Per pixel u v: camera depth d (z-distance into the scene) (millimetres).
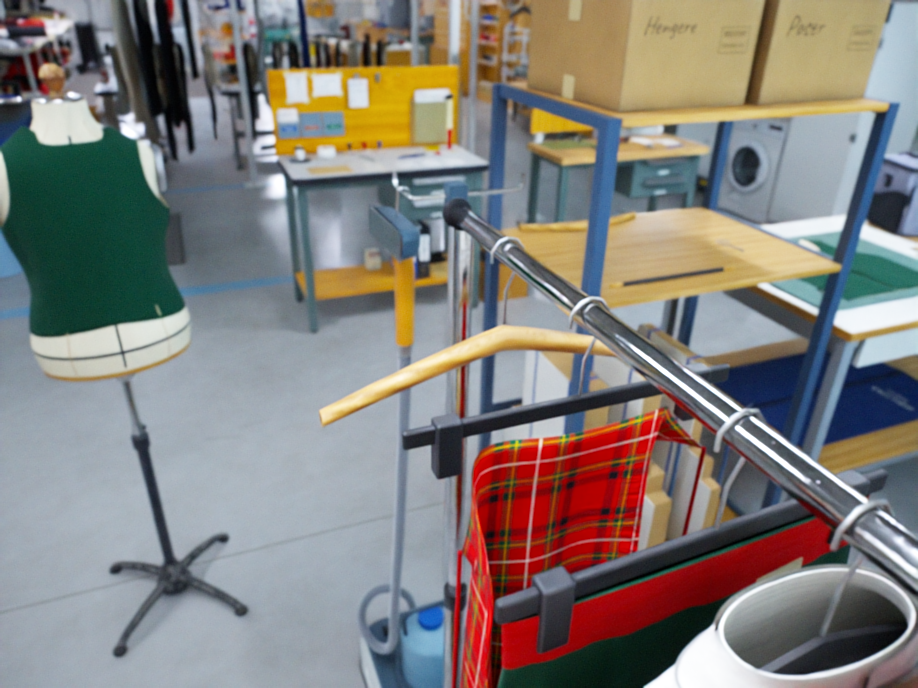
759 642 437
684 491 2225
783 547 510
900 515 2660
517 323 4105
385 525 2567
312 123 3907
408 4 14857
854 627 476
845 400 2791
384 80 3963
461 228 807
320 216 5893
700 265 1891
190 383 3440
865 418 2676
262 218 5819
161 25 6005
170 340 1806
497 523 672
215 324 4029
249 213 5937
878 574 424
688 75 1540
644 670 497
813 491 377
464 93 12058
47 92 10270
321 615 2199
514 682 452
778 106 1631
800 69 1643
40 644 2088
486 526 670
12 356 3654
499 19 10621
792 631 451
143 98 6207
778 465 398
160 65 6233
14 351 3703
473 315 4194
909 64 4788
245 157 7638
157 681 1984
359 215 5936
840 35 1646
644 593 461
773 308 2343
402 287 1189
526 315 4206
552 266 1867
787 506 497
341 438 3049
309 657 2062
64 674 1999
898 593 411
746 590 412
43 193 1526
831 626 465
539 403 613
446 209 831
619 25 1457
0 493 2691
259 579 2327
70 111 1530
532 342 775
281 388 3412
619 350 532
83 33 13781
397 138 4141
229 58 11986
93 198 1571
